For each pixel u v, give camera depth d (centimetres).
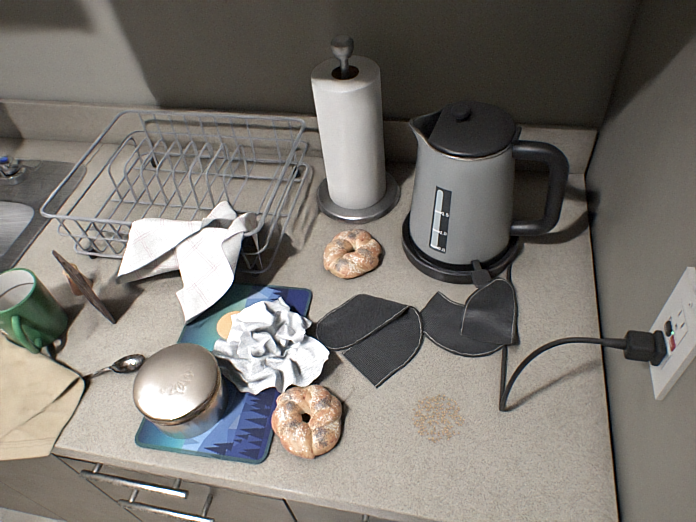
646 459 53.8
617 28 75.8
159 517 110.5
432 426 66.5
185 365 66.8
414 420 67.2
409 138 95.5
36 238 95.0
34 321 75.6
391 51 85.4
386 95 91.6
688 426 45.3
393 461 64.1
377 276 82.8
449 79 87.0
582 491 60.1
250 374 71.4
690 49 53.3
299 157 103.7
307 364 73.0
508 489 60.9
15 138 116.6
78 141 113.4
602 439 63.6
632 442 58.3
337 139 80.6
